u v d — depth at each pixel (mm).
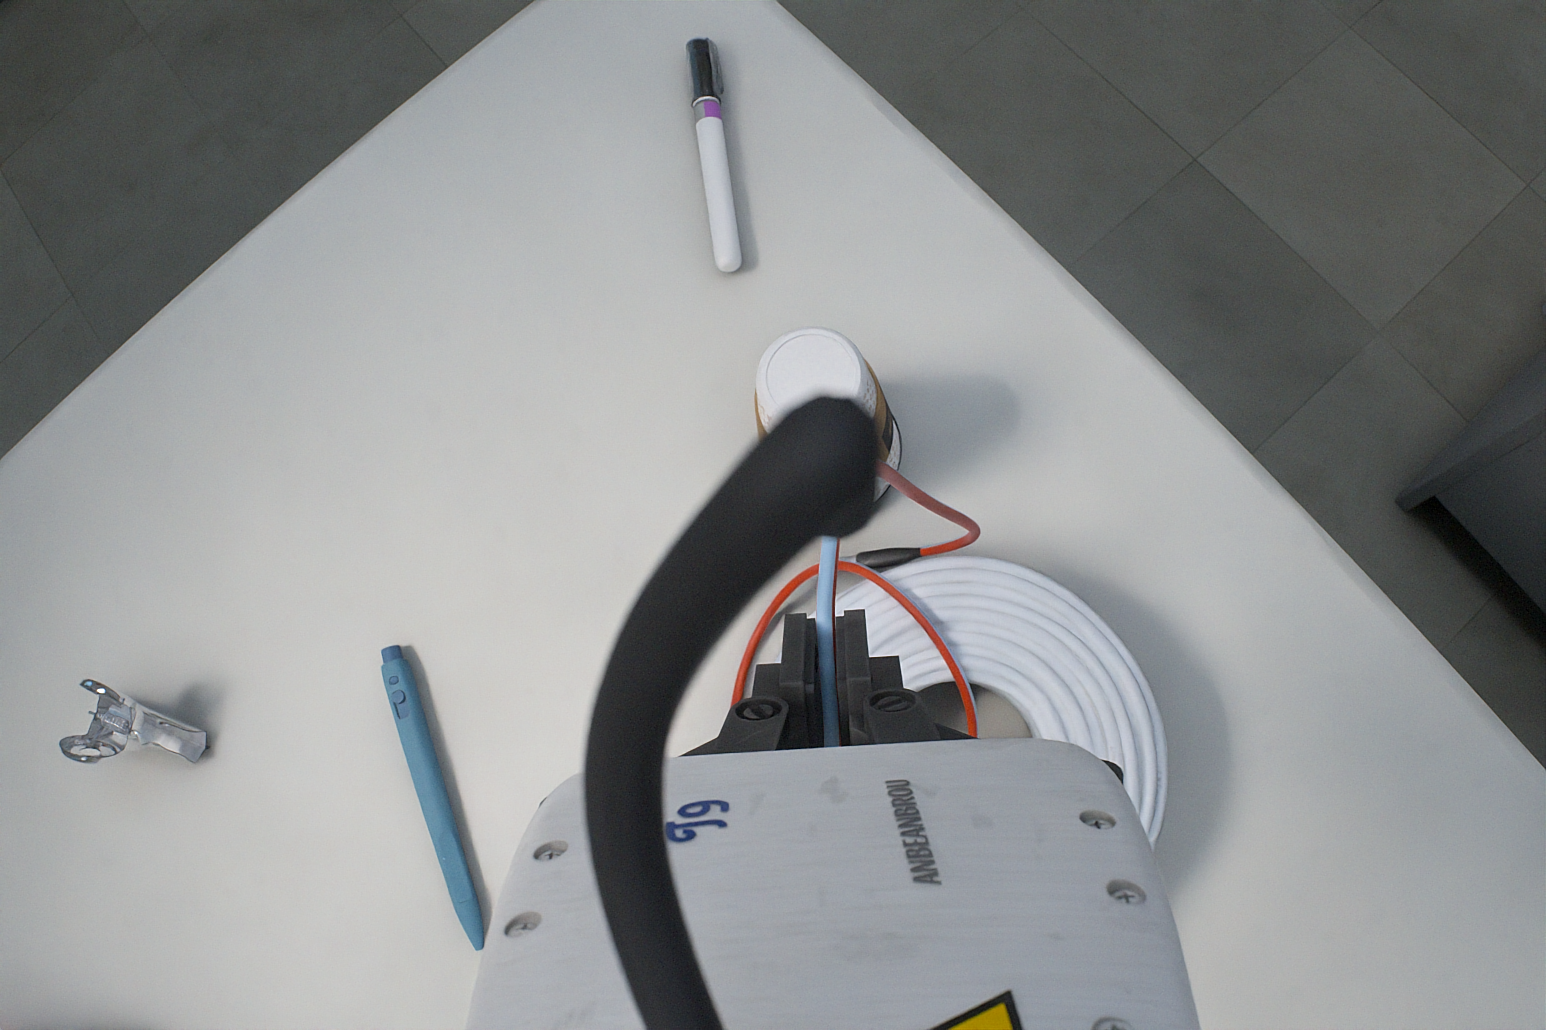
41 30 1588
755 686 247
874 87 1403
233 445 560
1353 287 1282
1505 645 1171
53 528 560
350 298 572
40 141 1534
